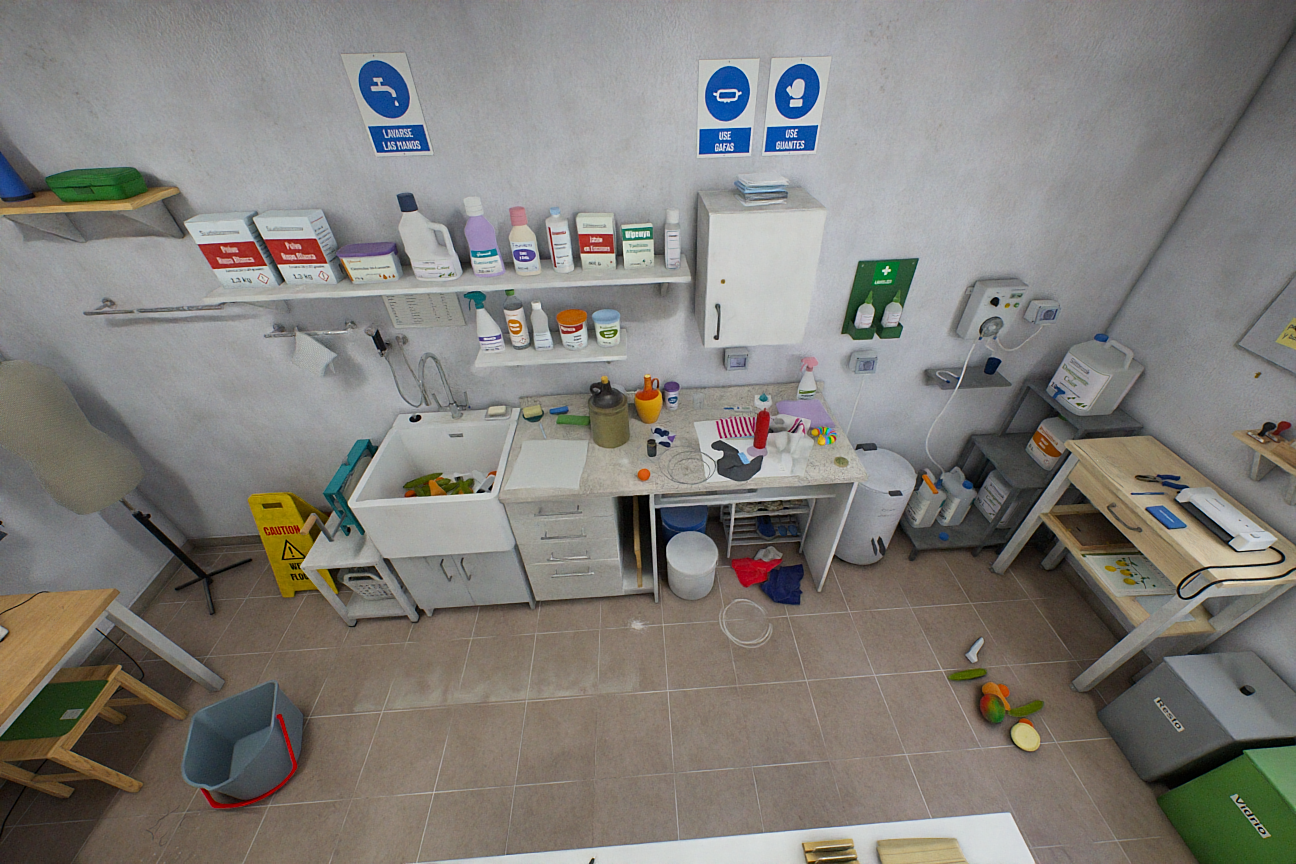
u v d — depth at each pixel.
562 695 2.219
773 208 1.635
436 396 2.342
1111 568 2.094
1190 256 1.971
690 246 1.961
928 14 1.542
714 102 1.653
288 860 1.792
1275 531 1.737
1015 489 2.403
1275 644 1.770
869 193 1.874
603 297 2.075
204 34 1.465
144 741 2.108
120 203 1.546
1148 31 1.605
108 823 1.889
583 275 1.819
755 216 1.613
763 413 2.032
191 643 2.448
